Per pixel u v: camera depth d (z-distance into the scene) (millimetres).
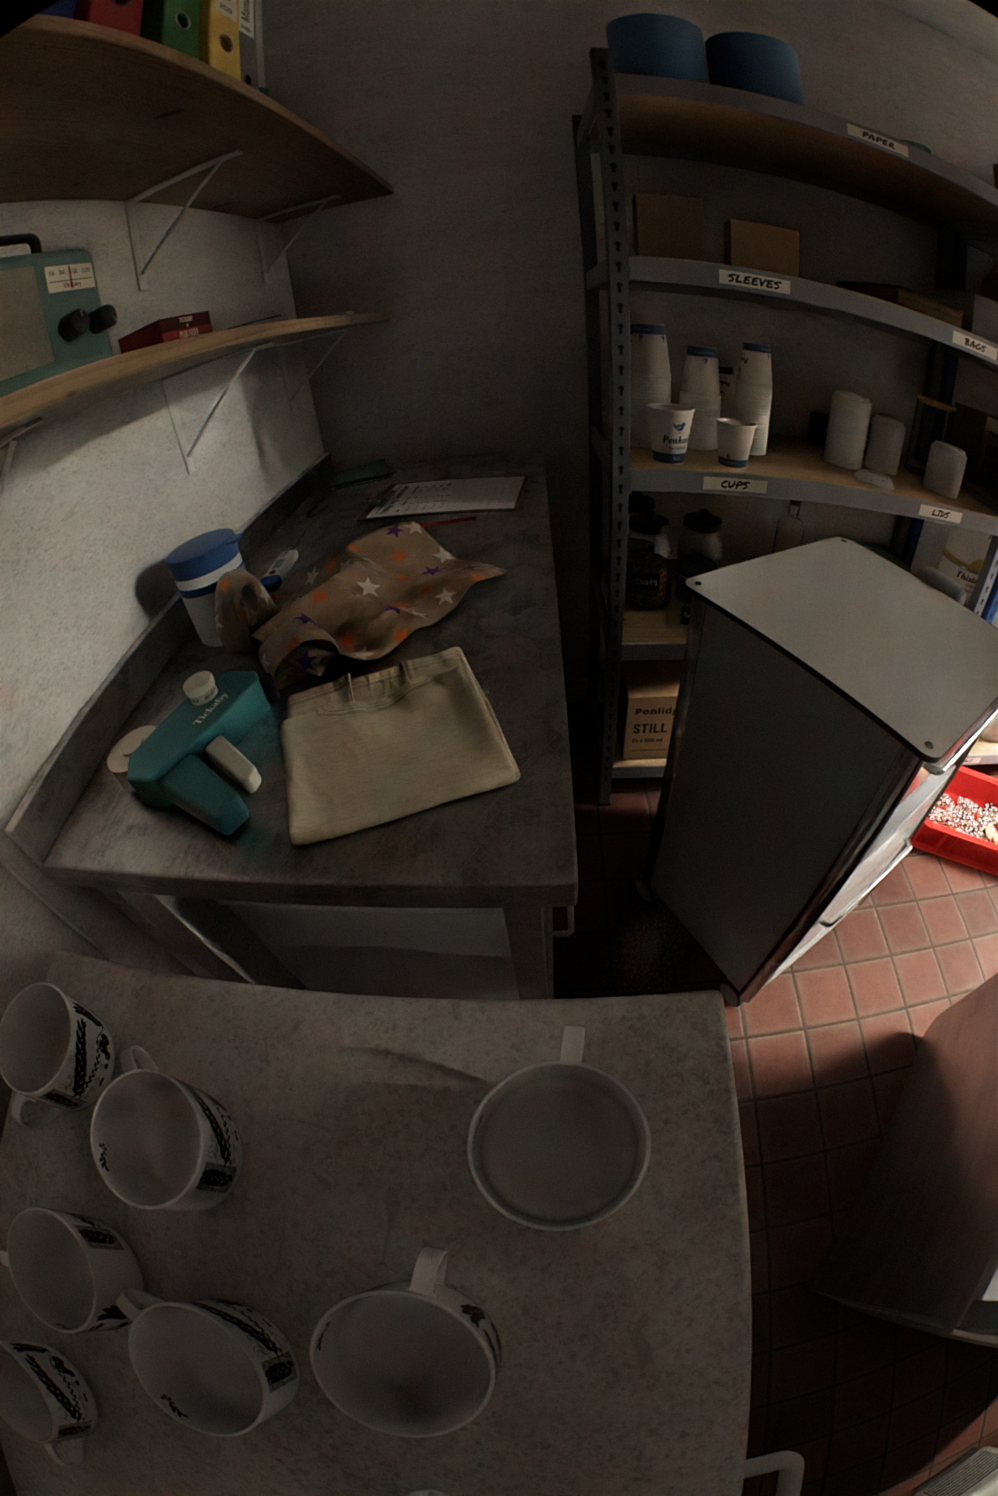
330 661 634
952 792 1480
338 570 717
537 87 516
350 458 1283
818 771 665
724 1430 137
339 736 525
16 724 429
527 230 835
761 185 664
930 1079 822
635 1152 269
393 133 611
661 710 1347
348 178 568
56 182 179
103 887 463
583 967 1253
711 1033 342
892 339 902
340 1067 342
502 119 595
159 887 448
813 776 677
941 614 676
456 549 827
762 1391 499
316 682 607
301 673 619
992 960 1079
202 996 379
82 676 535
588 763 1706
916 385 981
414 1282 197
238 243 649
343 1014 371
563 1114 309
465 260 895
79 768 510
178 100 148
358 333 1026
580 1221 224
